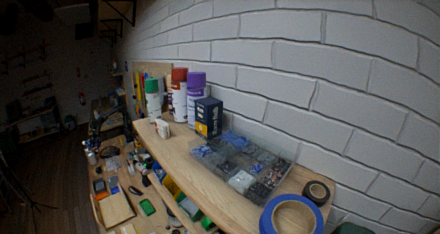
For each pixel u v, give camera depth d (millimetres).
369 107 190
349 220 228
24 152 1332
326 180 271
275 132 368
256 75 369
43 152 1719
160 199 863
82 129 2990
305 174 300
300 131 317
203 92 449
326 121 266
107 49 3356
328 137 268
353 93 211
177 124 520
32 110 1794
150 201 830
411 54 92
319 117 276
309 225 173
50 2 1138
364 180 206
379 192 171
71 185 1403
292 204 213
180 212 467
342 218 245
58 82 2433
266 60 337
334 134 257
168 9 594
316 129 286
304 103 296
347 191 239
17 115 1191
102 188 776
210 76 495
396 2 77
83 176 1676
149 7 757
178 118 520
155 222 688
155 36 752
